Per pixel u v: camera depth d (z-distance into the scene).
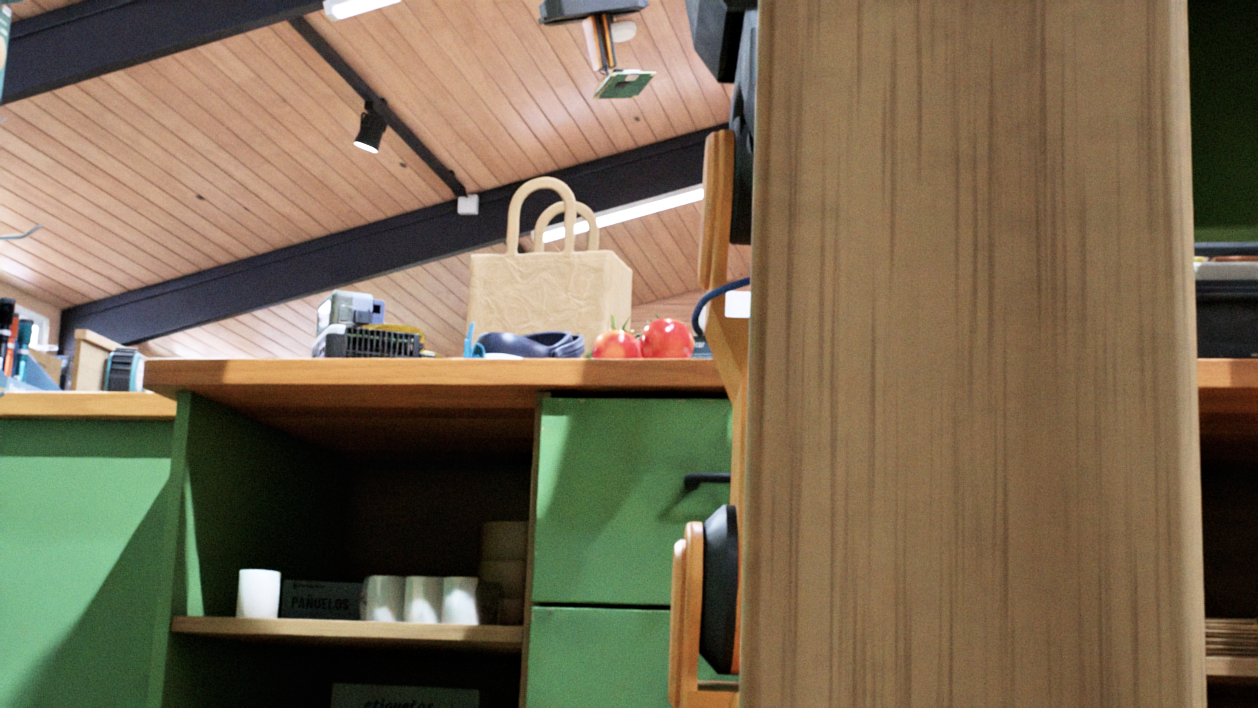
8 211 6.853
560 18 2.065
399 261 7.743
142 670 2.289
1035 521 0.220
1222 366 1.880
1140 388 0.221
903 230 0.231
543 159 7.541
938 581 0.221
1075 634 0.216
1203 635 0.215
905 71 0.236
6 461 2.391
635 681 1.941
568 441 2.015
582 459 2.008
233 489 2.254
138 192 6.948
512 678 2.540
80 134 6.360
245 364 2.095
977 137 0.232
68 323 7.983
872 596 0.222
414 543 2.612
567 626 1.969
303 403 2.195
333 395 2.133
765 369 0.231
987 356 0.226
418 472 2.634
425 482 2.629
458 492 2.616
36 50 5.473
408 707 2.341
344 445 2.509
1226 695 2.353
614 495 1.991
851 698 0.220
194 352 8.991
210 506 2.188
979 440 0.223
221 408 2.220
